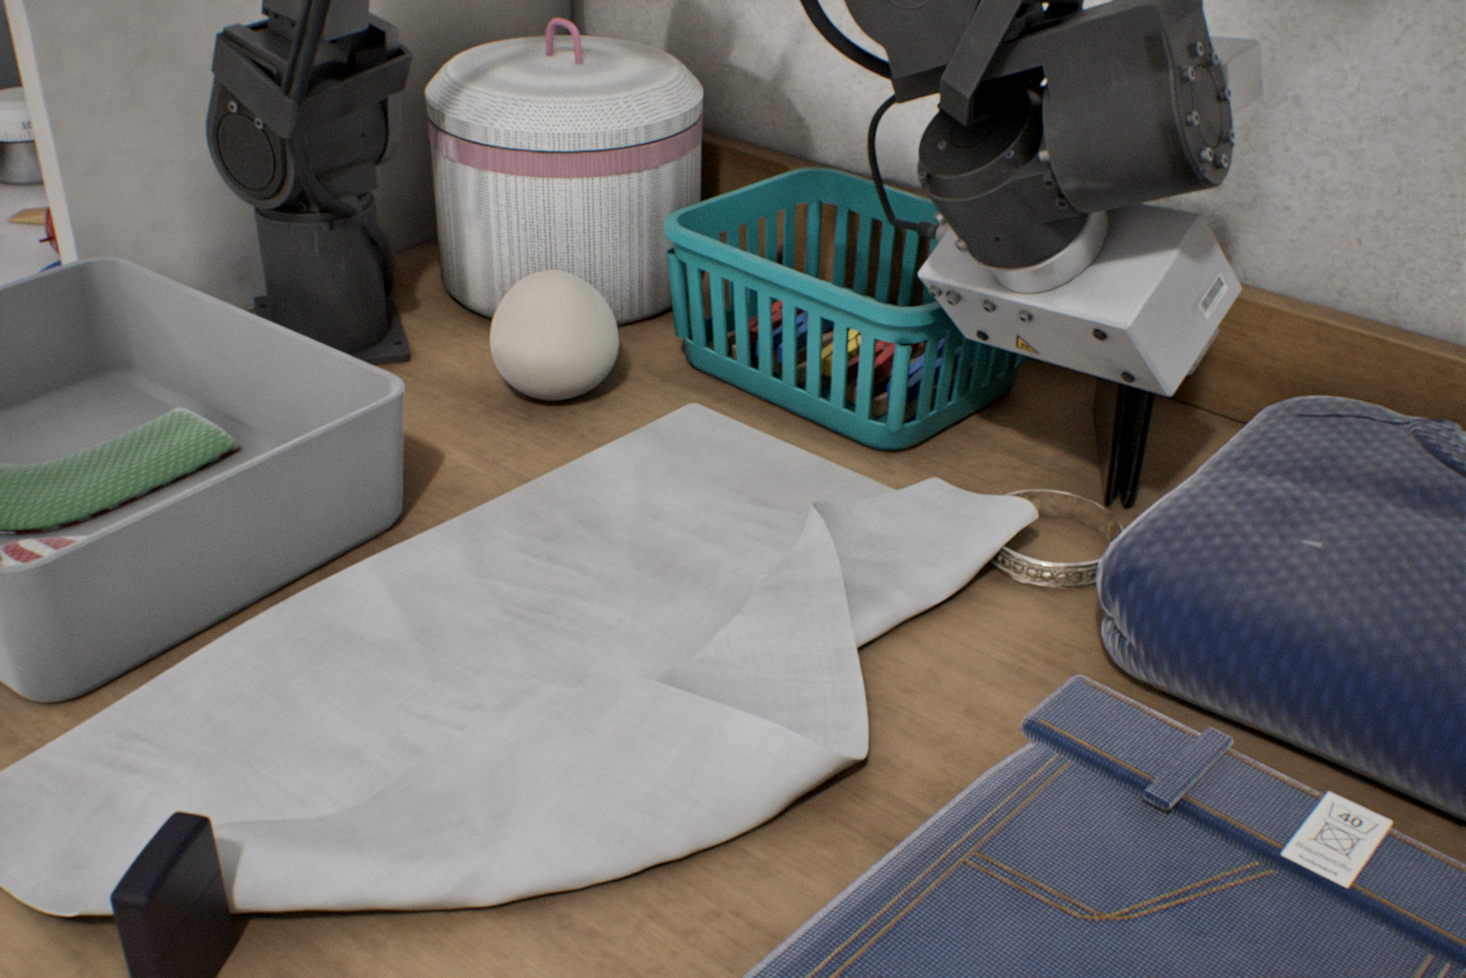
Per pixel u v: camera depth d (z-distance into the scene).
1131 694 0.614
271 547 0.643
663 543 0.698
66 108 0.780
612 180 0.844
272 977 0.481
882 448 0.775
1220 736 0.516
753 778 0.535
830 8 0.901
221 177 0.799
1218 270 0.629
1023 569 0.676
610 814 0.521
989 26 0.551
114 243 0.827
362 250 0.827
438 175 0.880
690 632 0.641
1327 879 0.465
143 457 0.730
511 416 0.802
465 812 0.536
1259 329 0.786
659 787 0.529
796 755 0.540
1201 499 0.644
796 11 0.917
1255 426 0.714
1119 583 0.603
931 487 0.743
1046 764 0.512
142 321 0.795
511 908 0.509
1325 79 0.735
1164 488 0.754
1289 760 0.582
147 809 0.543
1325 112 0.741
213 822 0.538
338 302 0.830
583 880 0.511
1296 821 0.485
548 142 0.825
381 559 0.682
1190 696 0.592
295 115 0.740
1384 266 0.752
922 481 0.749
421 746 0.575
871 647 0.637
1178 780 0.497
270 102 0.742
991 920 0.454
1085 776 0.509
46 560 0.554
